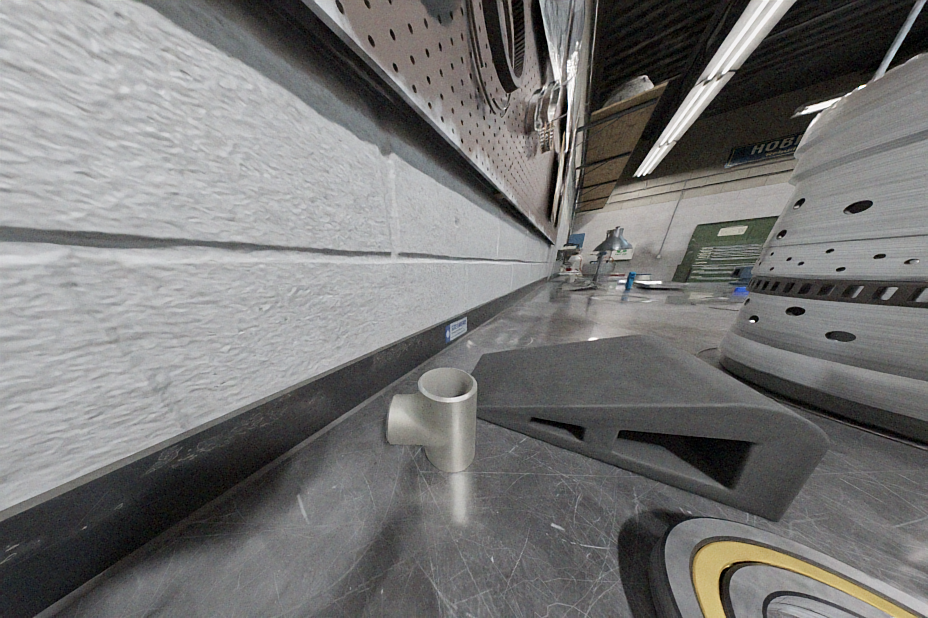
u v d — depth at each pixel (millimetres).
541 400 162
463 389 151
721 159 3152
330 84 151
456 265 361
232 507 125
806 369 181
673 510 113
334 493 130
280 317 151
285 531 112
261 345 144
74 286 87
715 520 96
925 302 135
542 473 137
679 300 692
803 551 85
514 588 88
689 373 135
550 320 515
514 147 418
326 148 156
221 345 127
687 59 2181
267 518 118
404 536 107
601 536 104
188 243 110
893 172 141
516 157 439
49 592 87
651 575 88
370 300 217
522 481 132
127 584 95
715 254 3195
